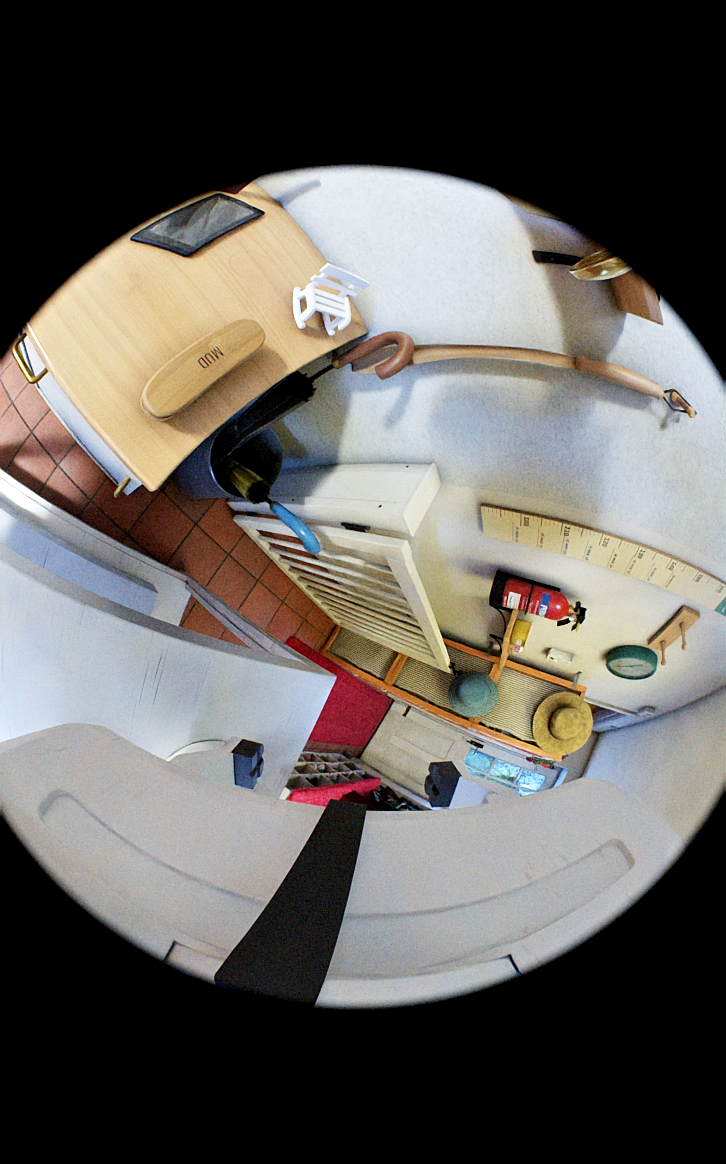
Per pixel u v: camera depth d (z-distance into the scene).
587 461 0.320
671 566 0.290
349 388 0.479
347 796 1.419
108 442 0.149
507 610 0.898
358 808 0.058
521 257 0.087
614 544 0.391
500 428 0.389
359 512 0.582
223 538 1.029
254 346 0.185
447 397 0.395
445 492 0.619
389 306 0.270
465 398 0.377
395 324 0.301
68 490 0.475
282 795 1.064
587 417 0.256
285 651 0.474
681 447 0.139
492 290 0.169
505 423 0.374
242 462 0.817
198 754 0.078
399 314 0.279
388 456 0.614
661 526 0.271
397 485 0.567
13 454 0.222
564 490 0.404
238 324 0.160
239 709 0.303
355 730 2.355
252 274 0.152
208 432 0.226
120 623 0.176
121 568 0.616
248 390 0.240
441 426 0.461
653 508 0.266
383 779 2.264
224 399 0.224
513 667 1.139
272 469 0.711
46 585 0.112
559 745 0.824
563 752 0.799
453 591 1.022
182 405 0.164
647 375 0.112
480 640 1.285
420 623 0.850
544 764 0.881
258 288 0.172
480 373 0.316
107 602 0.189
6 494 0.213
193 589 0.774
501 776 1.924
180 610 0.814
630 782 0.638
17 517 0.251
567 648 0.853
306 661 0.458
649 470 0.227
